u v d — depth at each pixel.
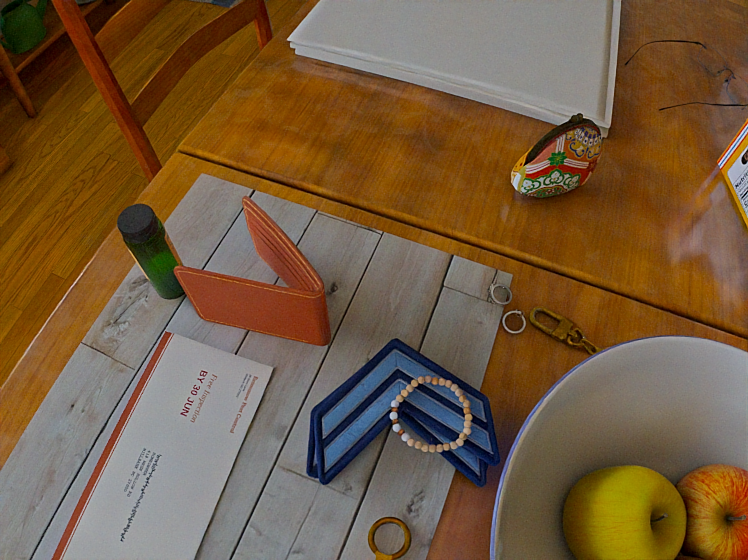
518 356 0.431
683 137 0.589
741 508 0.288
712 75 0.668
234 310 0.404
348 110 0.587
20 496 0.347
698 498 0.299
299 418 0.395
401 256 0.479
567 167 0.484
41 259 1.345
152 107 0.783
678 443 0.361
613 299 0.464
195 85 1.754
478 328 0.442
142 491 0.356
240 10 0.895
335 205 0.513
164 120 1.653
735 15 0.779
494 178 0.537
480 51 0.619
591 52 0.632
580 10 0.690
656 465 0.362
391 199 0.516
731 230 0.512
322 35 0.627
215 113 0.580
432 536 0.350
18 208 1.441
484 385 0.416
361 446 0.365
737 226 0.515
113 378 0.405
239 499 0.360
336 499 0.363
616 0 0.717
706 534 0.286
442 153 0.554
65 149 1.577
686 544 0.298
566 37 0.648
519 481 0.318
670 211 0.522
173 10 2.031
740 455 0.346
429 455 0.383
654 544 0.276
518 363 0.428
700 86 0.650
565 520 0.322
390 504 0.362
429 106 0.595
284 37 0.665
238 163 0.539
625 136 0.583
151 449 0.374
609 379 0.352
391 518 0.353
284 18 1.994
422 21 0.651
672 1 0.781
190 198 0.510
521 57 0.616
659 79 0.651
